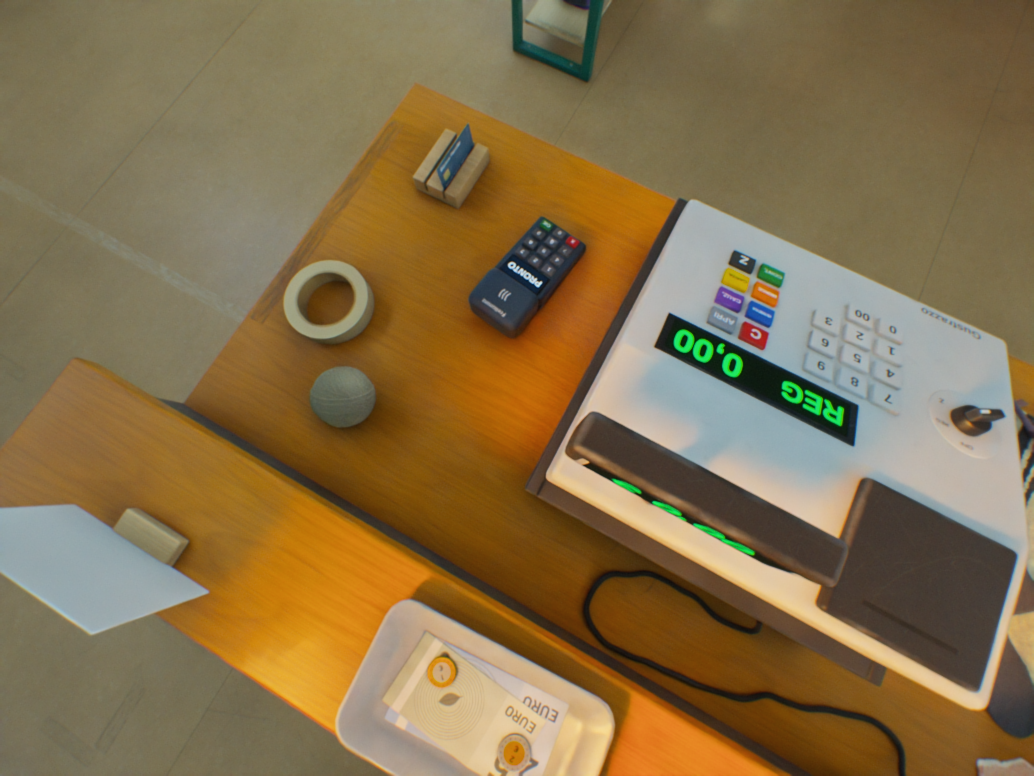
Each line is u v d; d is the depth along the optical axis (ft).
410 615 1.150
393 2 6.168
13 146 5.669
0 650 4.370
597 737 1.083
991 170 5.539
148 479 1.276
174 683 4.301
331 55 5.969
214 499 1.263
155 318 5.140
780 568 0.798
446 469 1.779
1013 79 5.846
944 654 0.991
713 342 1.227
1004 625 1.033
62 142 5.680
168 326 5.118
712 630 1.645
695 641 1.637
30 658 4.353
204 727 4.217
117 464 1.285
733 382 1.172
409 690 1.139
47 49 6.012
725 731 1.485
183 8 6.160
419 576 1.215
